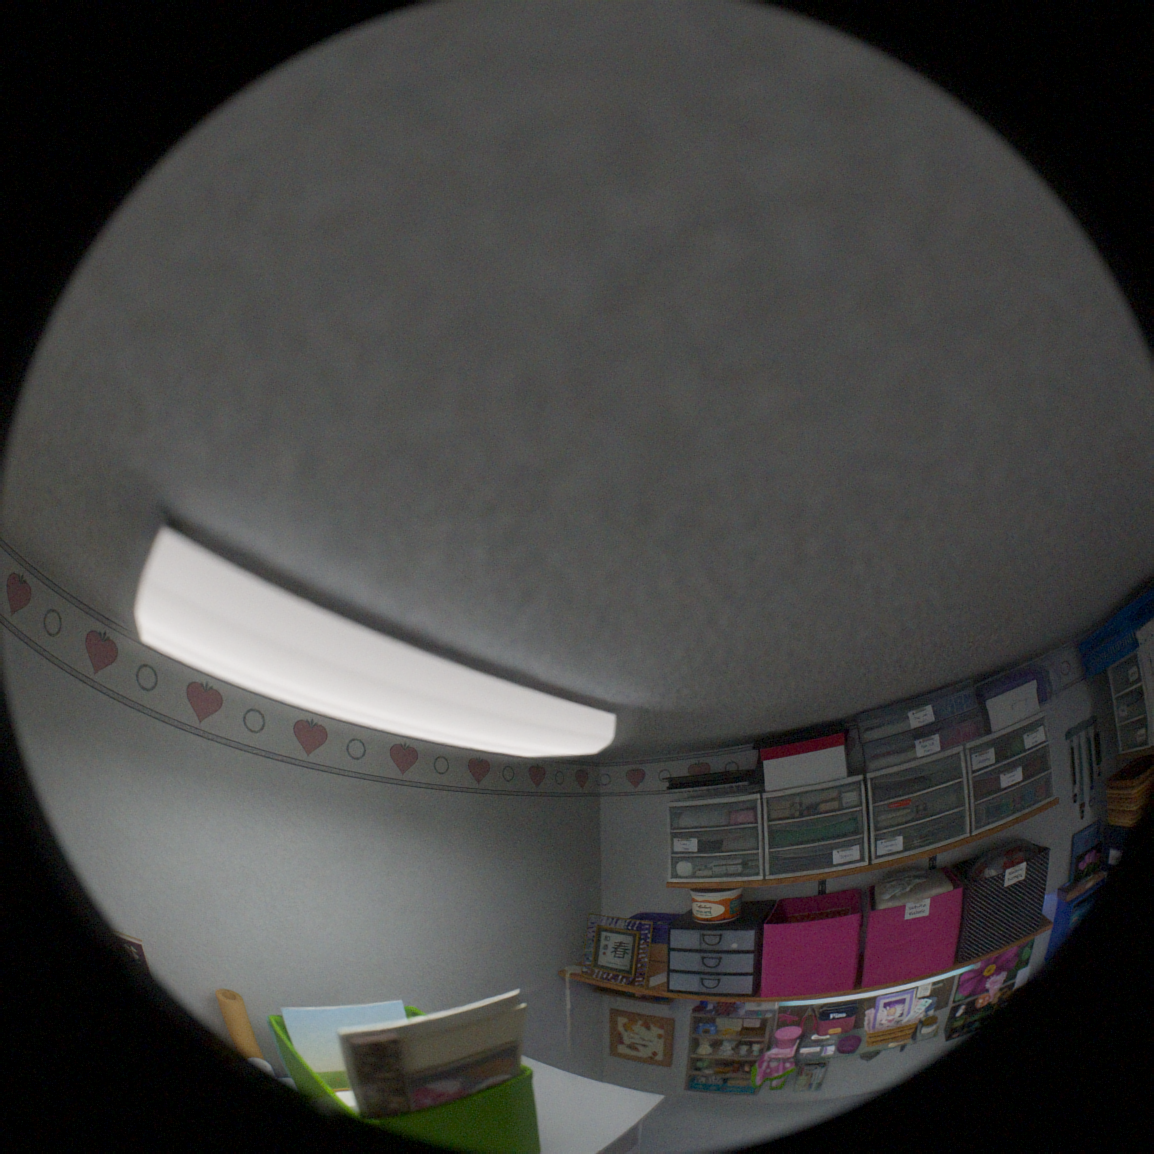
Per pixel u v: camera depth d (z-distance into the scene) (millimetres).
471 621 326
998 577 278
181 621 195
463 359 130
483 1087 179
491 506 203
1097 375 77
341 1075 154
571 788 1364
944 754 703
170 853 326
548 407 152
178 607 189
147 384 100
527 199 82
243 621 229
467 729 417
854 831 810
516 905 964
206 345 98
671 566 255
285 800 599
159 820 341
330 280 94
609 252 98
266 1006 271
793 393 142
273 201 61
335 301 101
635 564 253
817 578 272
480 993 703
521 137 64
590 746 573
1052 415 115
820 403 144
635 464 180
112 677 356
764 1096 435
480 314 115
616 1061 798
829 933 644
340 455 165
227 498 180
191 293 76
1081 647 613
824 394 140
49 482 113
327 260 87
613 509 207
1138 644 325
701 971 751
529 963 884
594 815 1417
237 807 502
